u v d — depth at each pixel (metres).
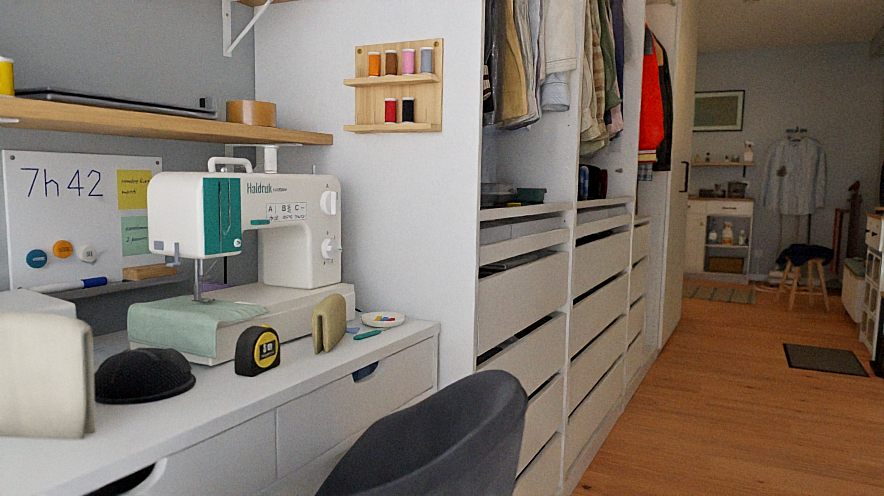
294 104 1.450
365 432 1.004
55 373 0.692
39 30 1.056
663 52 3.313
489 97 1.374
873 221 4.016
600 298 2.347
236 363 0.936
